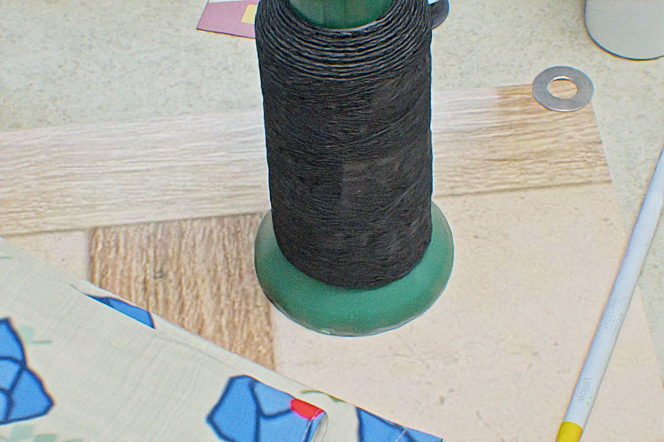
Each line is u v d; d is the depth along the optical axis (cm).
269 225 68.1
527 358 64.9
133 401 63.4
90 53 76.7
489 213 69.5
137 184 71.4
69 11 78.5
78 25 77.9
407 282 65.7
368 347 65.6
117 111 74.3
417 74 57.8
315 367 65.1
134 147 72.8
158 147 72.7
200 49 76.5
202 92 74.8
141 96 74.8
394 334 65.9
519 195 70.0
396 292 65.6
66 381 64.2
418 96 58.8
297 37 56.3
